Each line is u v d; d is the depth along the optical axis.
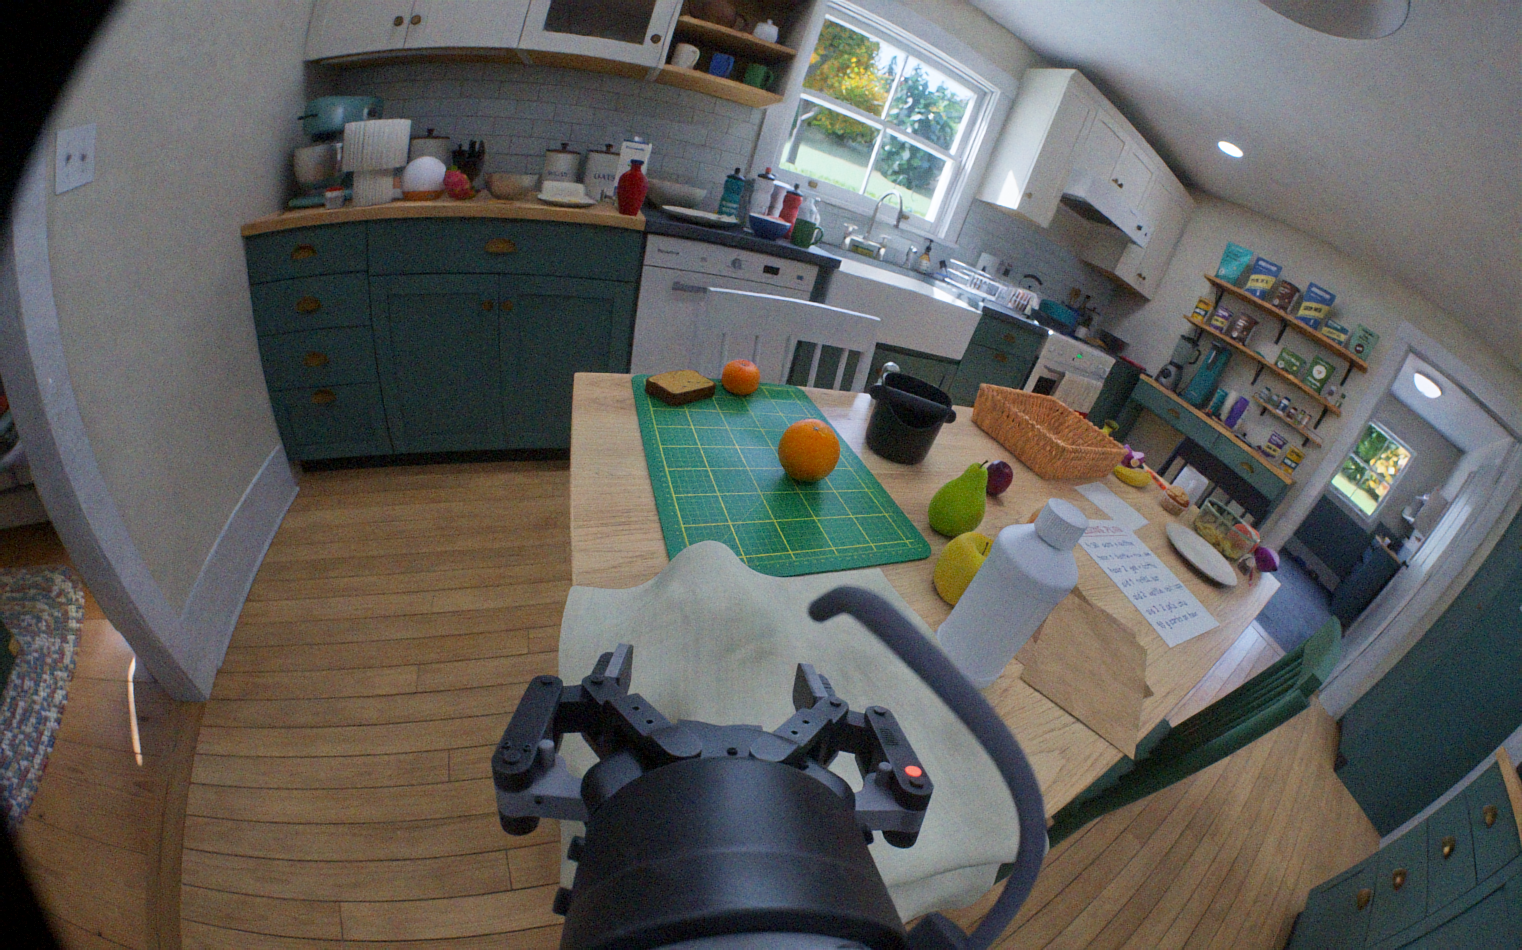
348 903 0.389
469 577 1.065
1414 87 0.365
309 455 0.952
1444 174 0.529
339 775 0.550
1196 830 1.118
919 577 0.502
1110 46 1.285
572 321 1.241
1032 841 0.053
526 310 1.146
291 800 0.443
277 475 0.833
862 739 0.181
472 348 1.122
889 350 1.891
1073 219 2.489
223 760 0.372
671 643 0.291
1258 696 0.594
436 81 0.829
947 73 1.688
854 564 0.480
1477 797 0.417
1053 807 0.319
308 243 0.633
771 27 1.082
